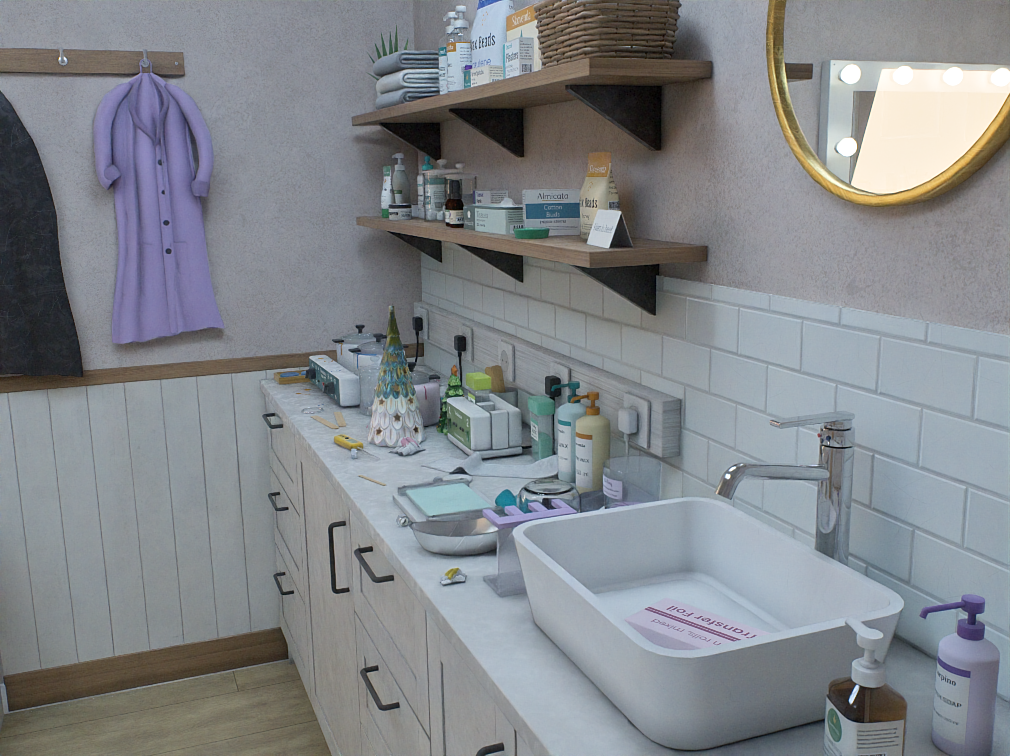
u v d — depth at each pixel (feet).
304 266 9.596
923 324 3.823
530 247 5.628
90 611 9.435
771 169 4.652
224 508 9.724
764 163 4.697
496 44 6.839
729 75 4.892
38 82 8.492
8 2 8.306
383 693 5.929
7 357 8.616
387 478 6.386
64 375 8.870
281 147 9.318
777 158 4.603
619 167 6.015
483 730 4.182
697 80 5.154
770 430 4.794
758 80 4.682
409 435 7.124
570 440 6.163
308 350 9.758
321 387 8.891
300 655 9.035
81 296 8.920
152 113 8.670
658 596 4.426
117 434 9.234
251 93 9.135
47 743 8.811
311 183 9.478
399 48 9.551
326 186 9.535
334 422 7.851
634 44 4.956
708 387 5.267
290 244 9.510
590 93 5.320
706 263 5.231
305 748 8.660
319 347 9.792
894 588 4.102
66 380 8.978
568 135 6.628
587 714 3.577
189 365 9.347
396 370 7.099
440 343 9.177
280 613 9.991
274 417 9.109
